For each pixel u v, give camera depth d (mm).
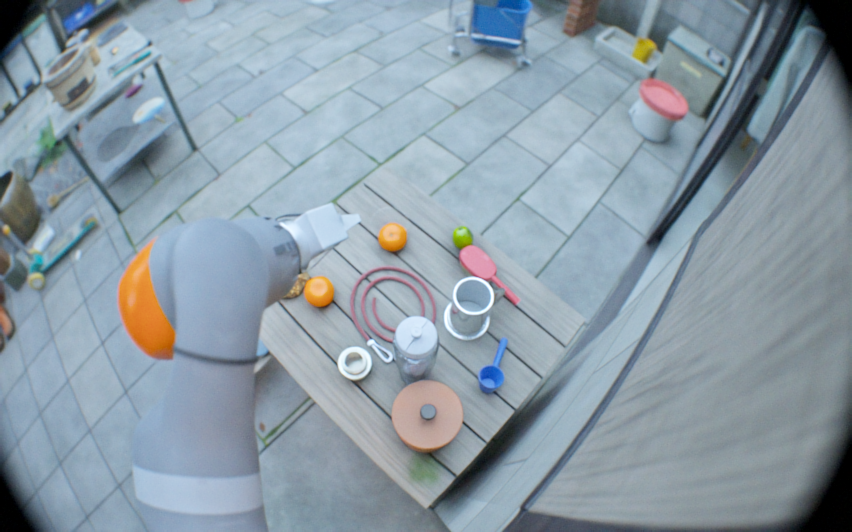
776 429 120
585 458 374
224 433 310
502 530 409
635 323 671
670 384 304
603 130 2203
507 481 639
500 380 858
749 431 142
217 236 340
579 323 954
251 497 319
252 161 2038
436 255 1039
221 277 326
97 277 1691
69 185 2015
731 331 245
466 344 929
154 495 266
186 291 306
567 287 1711
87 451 1267
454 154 2066
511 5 2346
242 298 338
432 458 806
